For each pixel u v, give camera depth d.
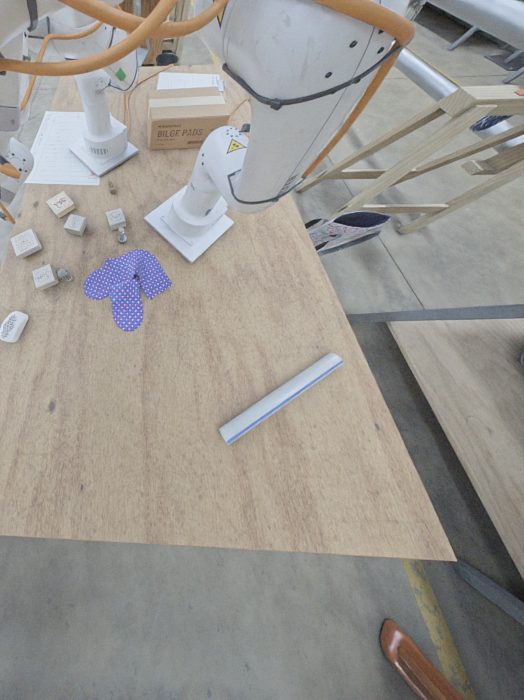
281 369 0.414
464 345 0.917
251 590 0.753
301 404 0.387
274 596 0.745
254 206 0.273
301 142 0.166
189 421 0.381
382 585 0.748
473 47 2.515
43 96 2.344
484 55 2.420
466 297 1.192
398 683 0.661
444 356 0.901
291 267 0.511
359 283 1.250
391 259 1.313
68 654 0.706
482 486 0.721
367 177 1.357
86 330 0.460
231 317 0.462
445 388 0.850
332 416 0.377
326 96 0.131
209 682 0.673
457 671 0.667
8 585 0.777
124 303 0.477
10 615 0.746
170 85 0.910
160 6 0.089
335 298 0.473
